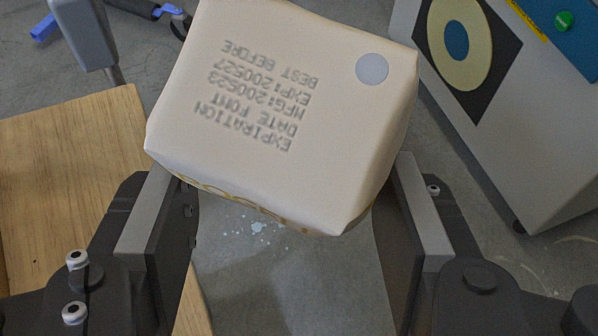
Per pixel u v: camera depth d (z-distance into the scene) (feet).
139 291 0.250
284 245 4.741
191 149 0.261
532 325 0.236
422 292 0.264
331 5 6.543
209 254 4.677
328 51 0.261
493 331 0.212
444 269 0.245
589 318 0.219
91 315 0.215
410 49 0.258
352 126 0.255
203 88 0.260
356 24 6.362
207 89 0.260
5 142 1.862
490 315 0.220
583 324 0.216
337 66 0.259
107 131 1.899
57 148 1.853
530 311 0.243
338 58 0.260
